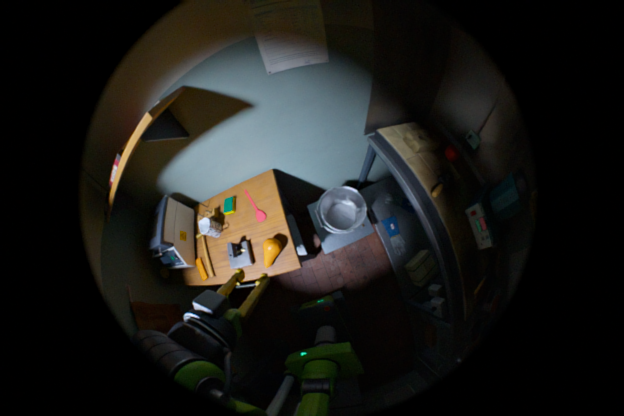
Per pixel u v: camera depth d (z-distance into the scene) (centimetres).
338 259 118.2
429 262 68.4
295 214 114.2
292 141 57.2
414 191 48.2
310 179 89.4
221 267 46.2
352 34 19.6
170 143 30.3
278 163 66.3
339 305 85.8
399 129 57.7
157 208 39.5
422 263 70.1
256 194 60.0
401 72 32.9
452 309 17.6
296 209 124.9
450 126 46.3
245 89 30.5
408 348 44.7
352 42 22.7
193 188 54.9
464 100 24.5
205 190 60.3
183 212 51.8
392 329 68.8
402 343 53.0
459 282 20.8
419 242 88.4
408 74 33.4
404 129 57.4
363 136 68.3
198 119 30.7
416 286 71.1
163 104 12.4
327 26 17.0
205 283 42.7
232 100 31.7
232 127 40.2
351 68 32.5
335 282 108.3
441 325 19.6
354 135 65.7
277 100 38.3
